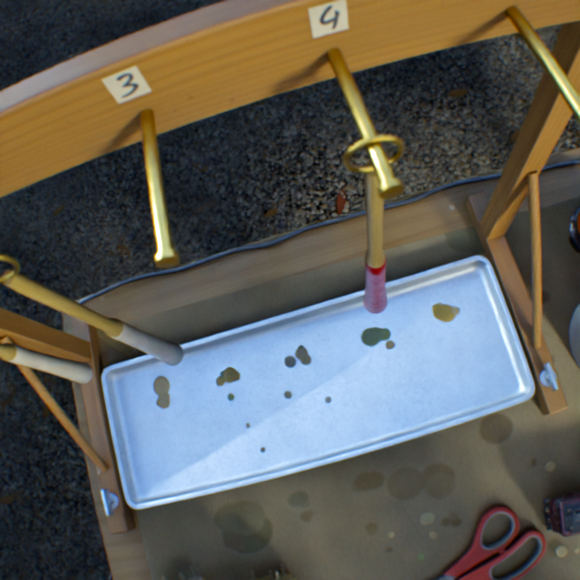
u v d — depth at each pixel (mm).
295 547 503
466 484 498
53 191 1504
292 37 188
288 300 576
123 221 1444
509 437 505
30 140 197
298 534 507
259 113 1473
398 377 537
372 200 217
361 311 561
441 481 503
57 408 472
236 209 1395
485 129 1363
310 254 587
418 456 513
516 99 1381
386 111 1425
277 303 577
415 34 201
